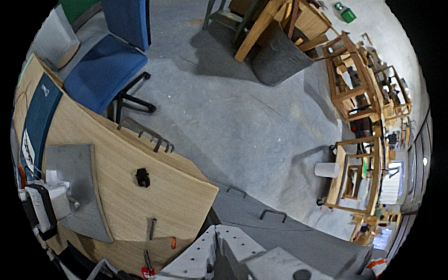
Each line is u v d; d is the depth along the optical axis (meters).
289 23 0.514
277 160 1.105
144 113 0.833
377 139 0.676
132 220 0.140
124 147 0.156
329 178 1.371
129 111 0.797
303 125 1.288
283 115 1.205
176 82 0.935
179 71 0.955
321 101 1.525
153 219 0.149
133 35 0.344
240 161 0.997
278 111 1.191
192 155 0.897
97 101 0.356
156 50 0.916
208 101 0.991
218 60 1.079
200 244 0.058
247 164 1.011
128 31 0.327
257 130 1.083
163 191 0.165
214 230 0.075
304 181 1.189
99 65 0.359
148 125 0.832
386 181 1.923
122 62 0.401
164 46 0.943
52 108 0.090
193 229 0.167
